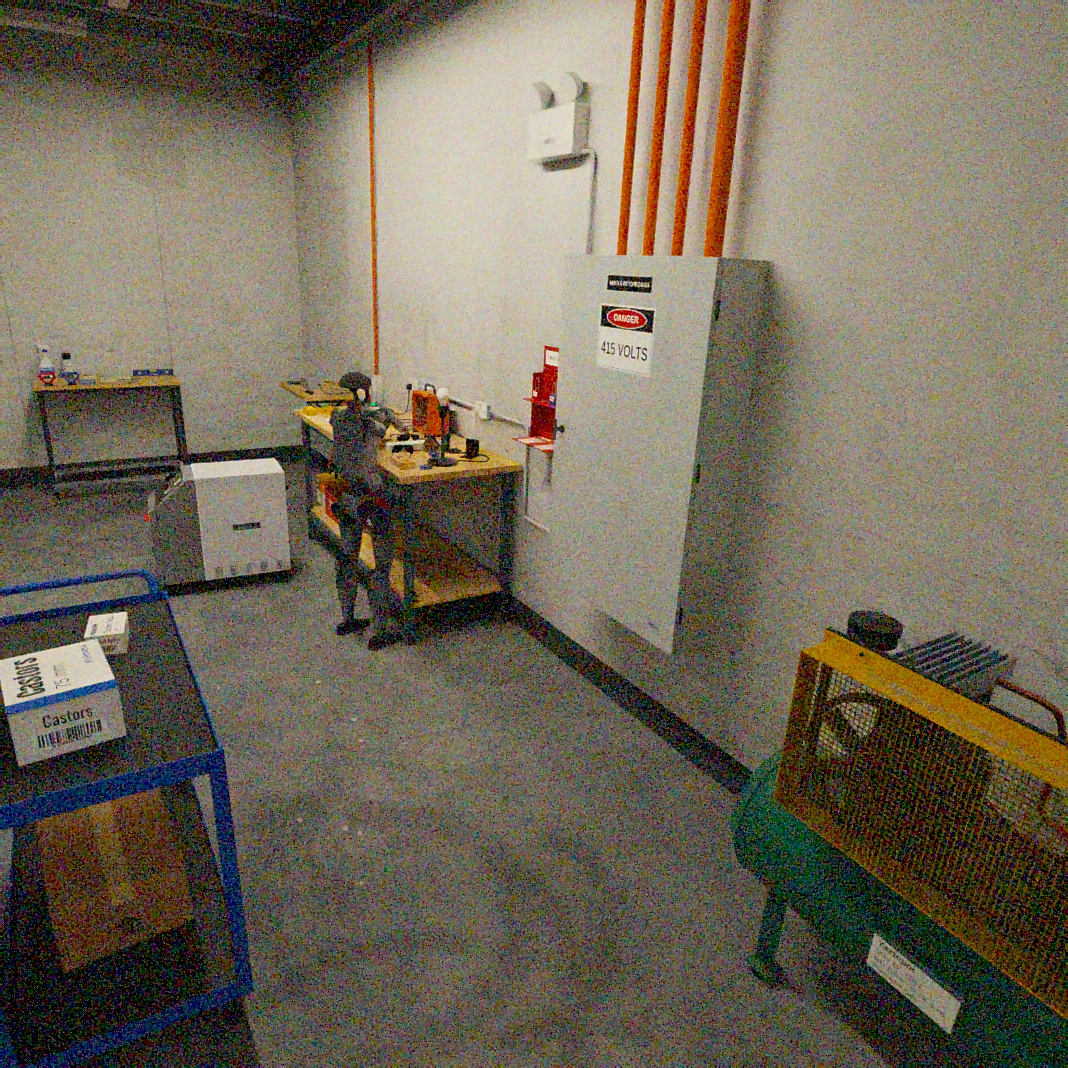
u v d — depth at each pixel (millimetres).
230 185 6026
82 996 1704
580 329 2765
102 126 5460
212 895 2004
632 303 2497
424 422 4164
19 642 1958
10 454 5794
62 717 1512
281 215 6297
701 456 2366
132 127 5559
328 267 5809
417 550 4354
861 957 1691
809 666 1635
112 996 1709
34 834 2176
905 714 1494
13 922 1883
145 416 6223
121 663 1885
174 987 1741
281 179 6210
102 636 1898
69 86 5284
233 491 4052
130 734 1608
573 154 2930
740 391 2369
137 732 1616
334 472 5170
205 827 2212
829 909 1743
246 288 6330
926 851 1629
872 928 1650
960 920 1450
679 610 2539
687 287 2272
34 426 5822
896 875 1558
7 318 5517
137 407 6170
